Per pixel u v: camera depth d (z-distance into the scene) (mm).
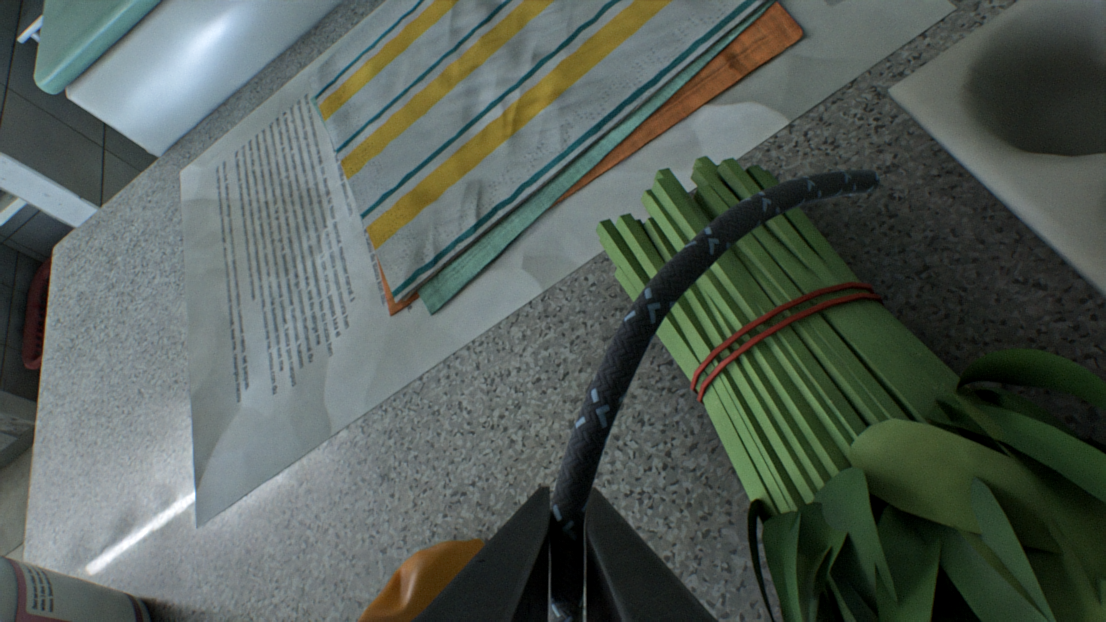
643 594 90
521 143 324
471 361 292
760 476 187
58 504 389
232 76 484
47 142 1553
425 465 282
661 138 292
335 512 294
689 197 234
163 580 326
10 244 2186
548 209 305
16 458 2036
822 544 160
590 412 111
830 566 152
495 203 316
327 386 326
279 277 377
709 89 288
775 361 193
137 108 480
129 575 339
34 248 2217
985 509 147
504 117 336
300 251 378
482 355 291
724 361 199
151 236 461
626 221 238
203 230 433
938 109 211
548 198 305
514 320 290
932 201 228
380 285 337
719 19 297
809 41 276
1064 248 180
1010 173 194
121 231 483
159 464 362
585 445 111
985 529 145
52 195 1517
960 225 221
